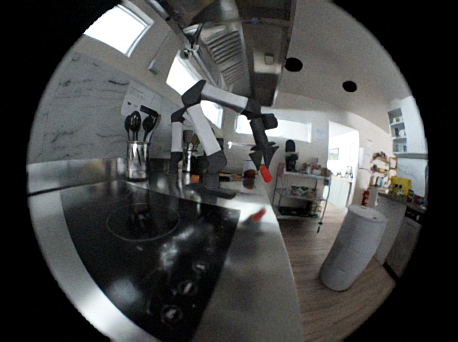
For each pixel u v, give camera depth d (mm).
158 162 743
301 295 545
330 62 743
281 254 144
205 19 415
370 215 449
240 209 316
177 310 52
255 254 147
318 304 386
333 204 2969
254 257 141
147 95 535
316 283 622
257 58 1132
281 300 69
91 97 214
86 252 57
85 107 204
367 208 599
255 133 469
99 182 328
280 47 807
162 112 708
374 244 318
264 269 118
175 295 67
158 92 613
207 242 161
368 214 473
